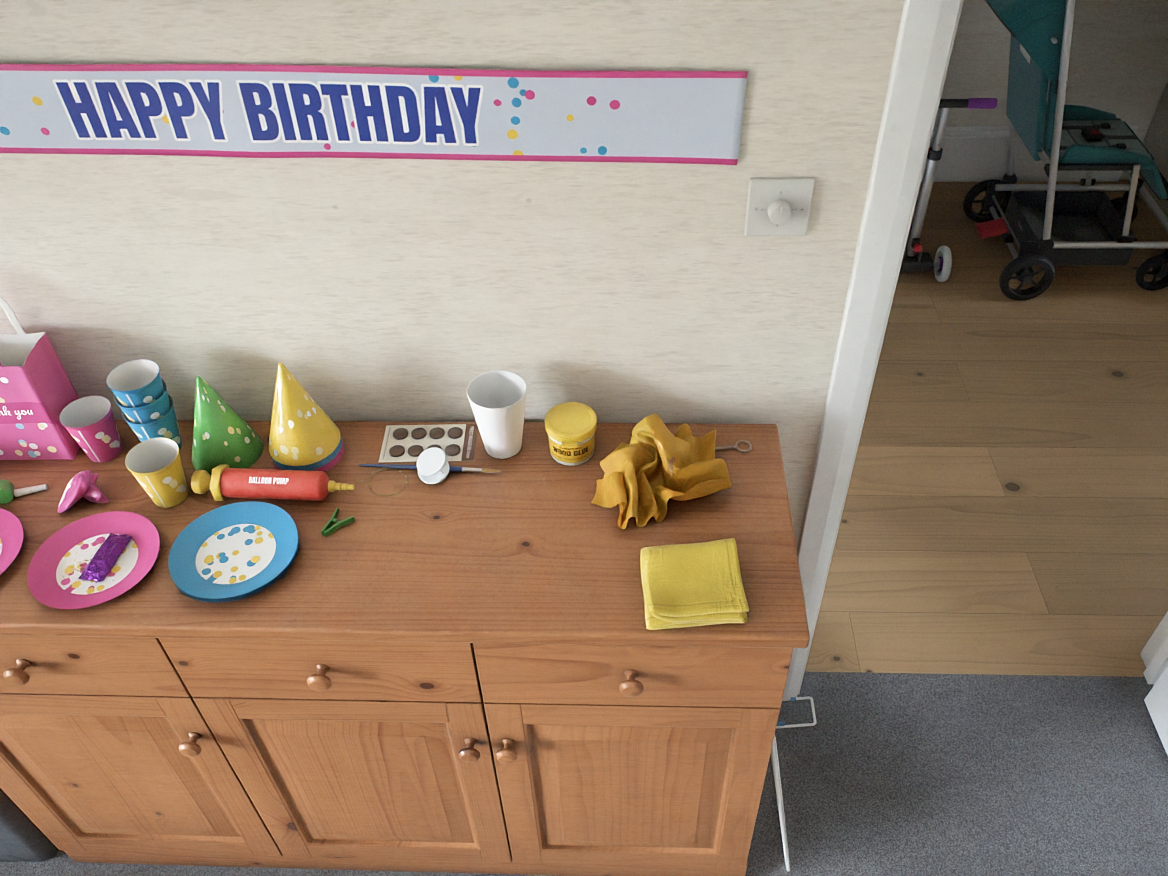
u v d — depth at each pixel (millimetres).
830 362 1501
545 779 1606
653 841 1746
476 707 1443
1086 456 2676
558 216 1339
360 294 1442
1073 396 2856
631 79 1191
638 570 1353
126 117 1252
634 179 1295
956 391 2883
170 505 1457
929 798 1981
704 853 1775
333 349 1517
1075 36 3386
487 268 1402
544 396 1570
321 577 1357
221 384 1576
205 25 1171
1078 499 2562
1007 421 2784
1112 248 3150
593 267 1395
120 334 1510
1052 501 2559
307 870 1903
